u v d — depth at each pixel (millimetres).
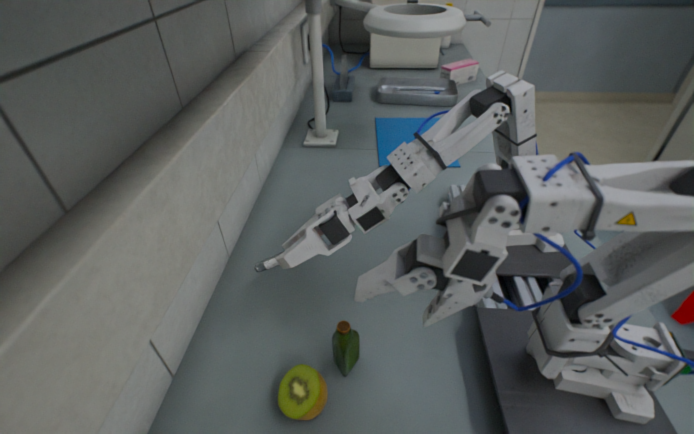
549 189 223
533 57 3131
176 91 408
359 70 1340
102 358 248
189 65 434
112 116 310
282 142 889
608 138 2770
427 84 1162
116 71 313
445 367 430
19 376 189
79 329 227
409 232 621
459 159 813
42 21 242
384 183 413
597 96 3287
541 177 234
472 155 826
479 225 241
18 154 230
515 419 346
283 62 694
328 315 491
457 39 1608
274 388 414
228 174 452
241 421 387
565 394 364
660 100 3259
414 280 289
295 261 413
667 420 343
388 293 519
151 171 311
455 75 1163
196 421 388
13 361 185
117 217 261
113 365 259
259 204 694
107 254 249
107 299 250
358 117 1005
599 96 3285
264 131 592
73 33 267
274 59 633
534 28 1547
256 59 577
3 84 219
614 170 248
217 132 415
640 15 2867
